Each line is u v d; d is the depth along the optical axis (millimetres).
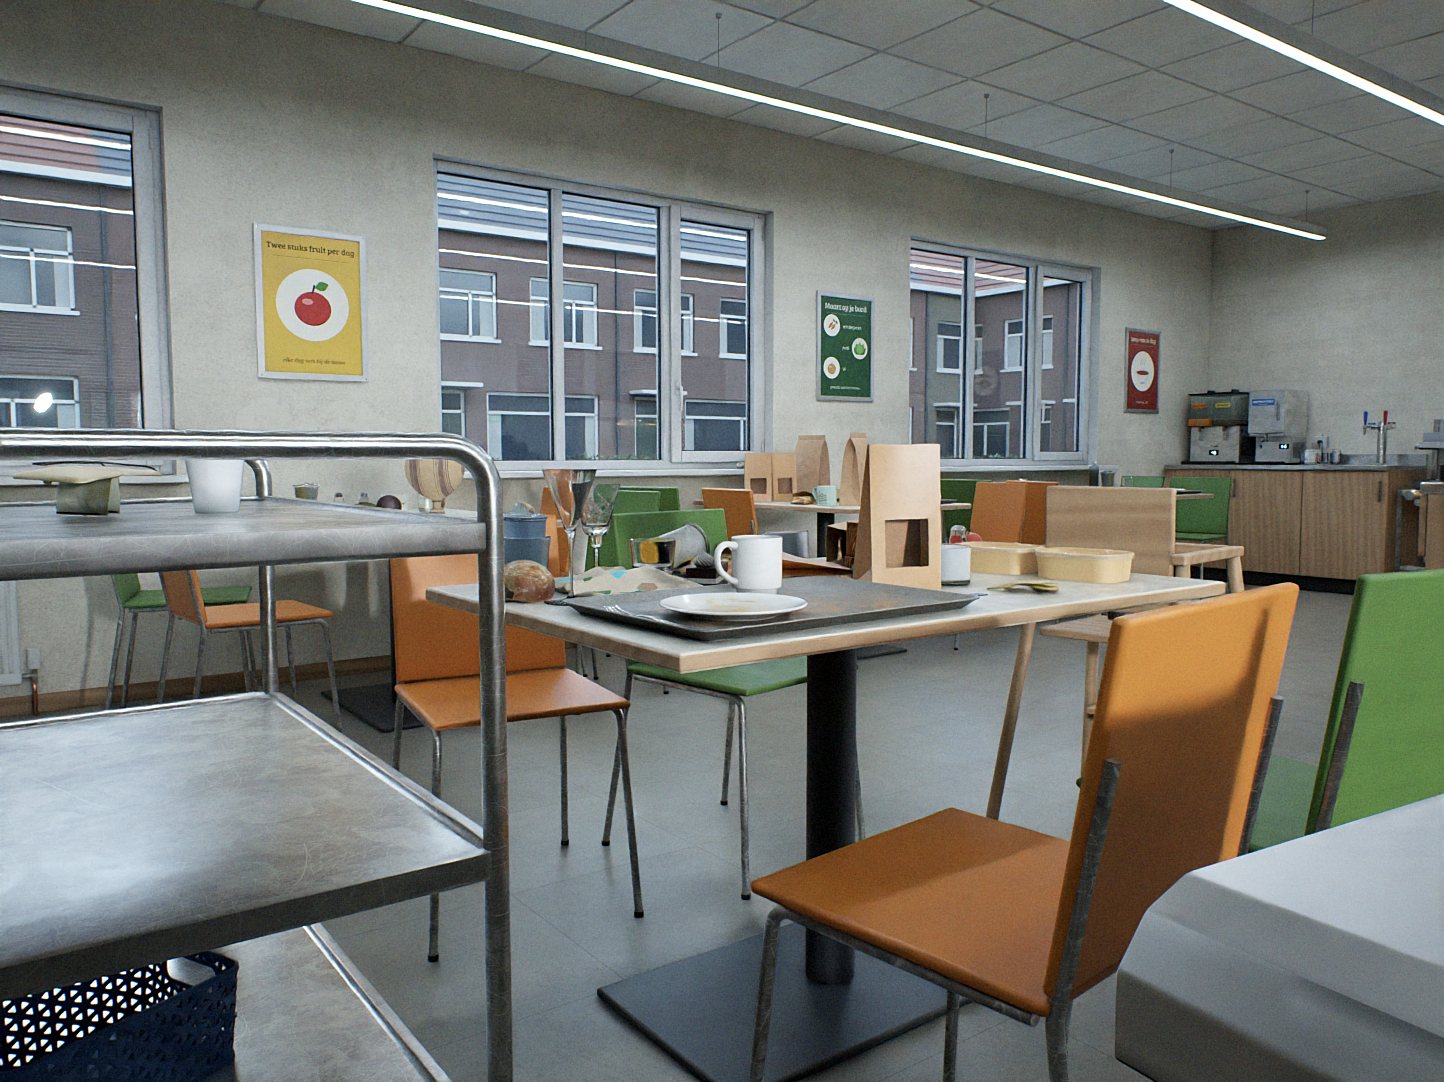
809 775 1931
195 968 1492
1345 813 1338
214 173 4348
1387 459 7738
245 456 889
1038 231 7435
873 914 1189
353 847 1072
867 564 1851
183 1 4246
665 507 4984
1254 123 5906
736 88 4473
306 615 3470
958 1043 1773
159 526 1085
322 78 4574
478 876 1032
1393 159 6637
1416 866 311
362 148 4689
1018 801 3014
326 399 4660
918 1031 1810
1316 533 7584
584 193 5428
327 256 4619
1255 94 5431
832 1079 1671
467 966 2043
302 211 4557
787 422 6201
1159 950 289
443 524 991
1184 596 1877
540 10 4395
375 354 4774
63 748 1439
